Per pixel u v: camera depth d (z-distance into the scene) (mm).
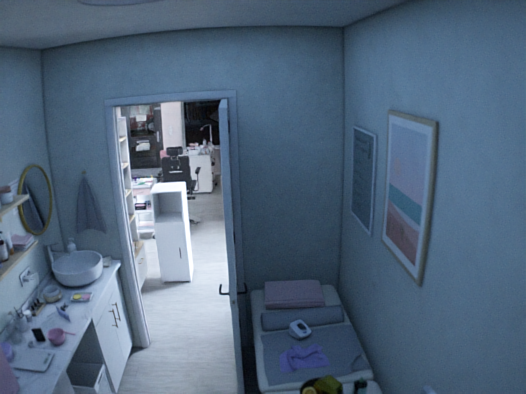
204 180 7724
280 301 2712
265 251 3050
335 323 2524
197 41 2560
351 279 2793
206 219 6416
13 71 2085
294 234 3028
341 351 2228
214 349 3251
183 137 9059
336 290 3207
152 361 3057
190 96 2656
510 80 932
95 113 2640
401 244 1814
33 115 2422
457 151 1291
